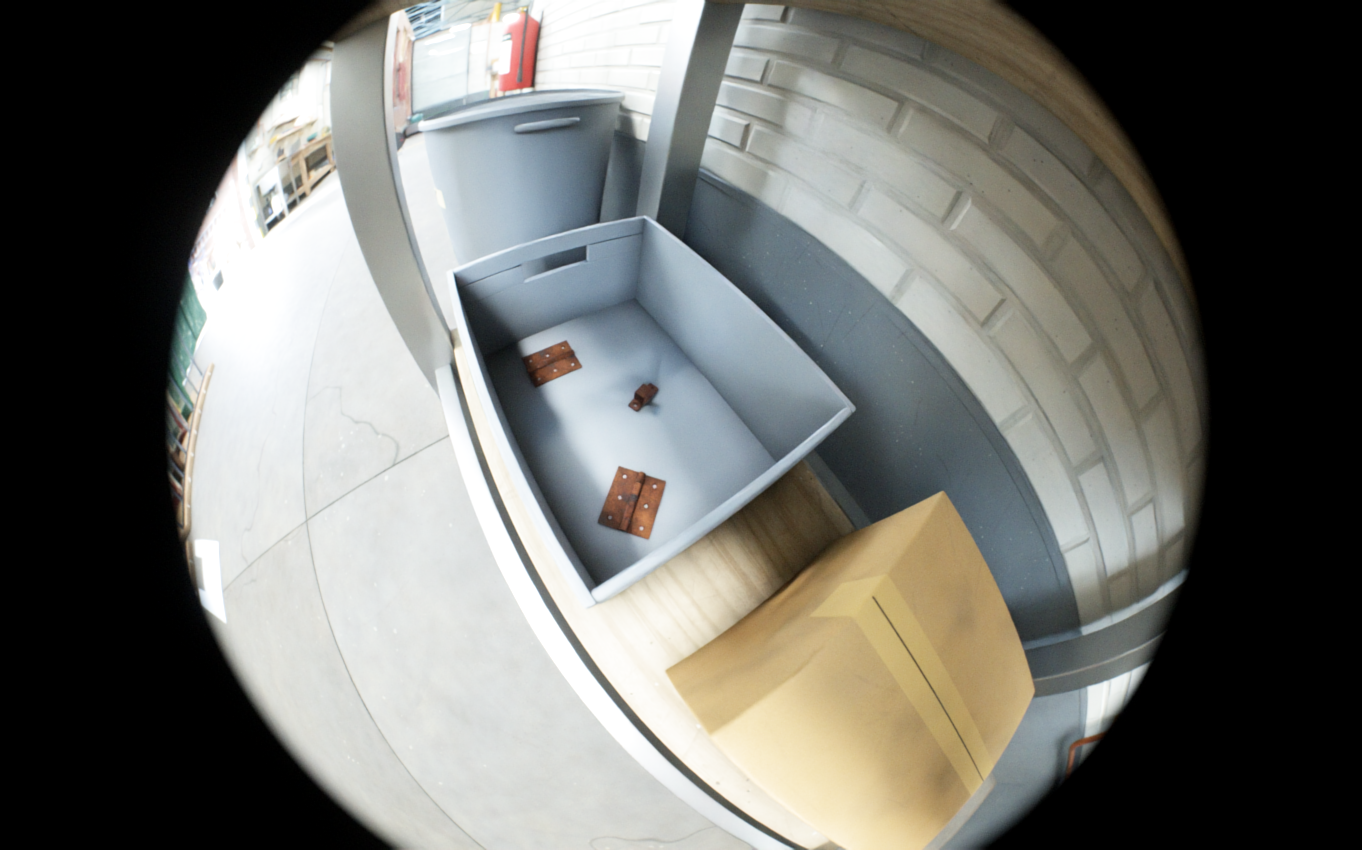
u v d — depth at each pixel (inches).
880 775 3.93
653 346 20.09
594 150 19.39
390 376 24.02
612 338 19.80
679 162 16.32
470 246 21.33
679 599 13.22
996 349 10.15
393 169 6.99
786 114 12.34
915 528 8.73
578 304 19.30
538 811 8.64
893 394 16.06
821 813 3.29
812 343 19.50
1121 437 4.62
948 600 7.21
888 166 10.23
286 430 16.66
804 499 17.02
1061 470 8.17
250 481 11.23
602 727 14.58
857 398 18.33
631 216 29.21
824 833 2.74
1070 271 5.36
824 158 12.54
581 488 14.70
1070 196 3.64
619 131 23.81
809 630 7.63
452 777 8.06
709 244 22.76
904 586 7.34
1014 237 7.17
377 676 10.76
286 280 26.23
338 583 13.26
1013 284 8.16
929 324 12.66
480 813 6.47
